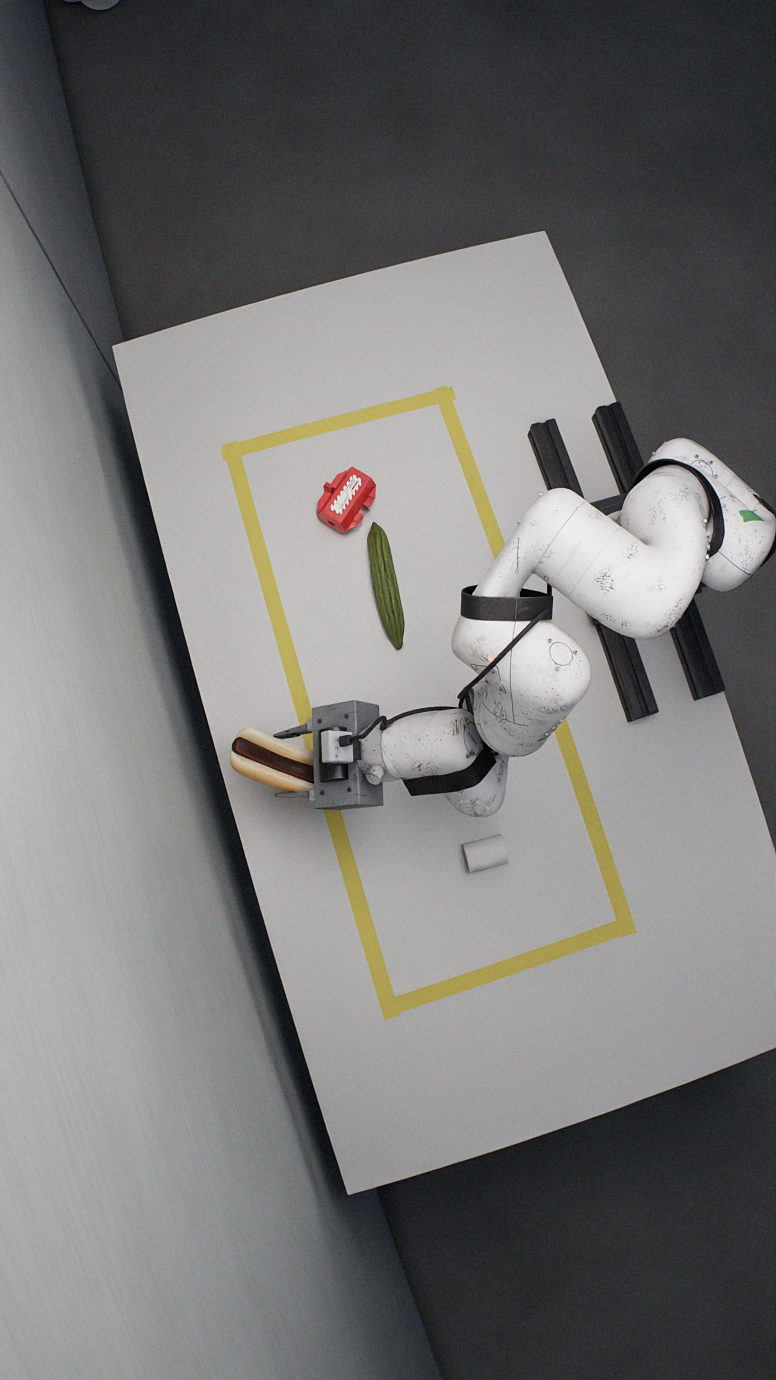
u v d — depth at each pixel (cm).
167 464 138.6
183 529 137.1
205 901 116.4
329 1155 144.5
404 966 127.8
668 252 222.7
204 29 234.4
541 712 86.6
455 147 227.3
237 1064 103.4
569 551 81.1
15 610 75.3
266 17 234.9
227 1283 70.4
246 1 236.1
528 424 139.6
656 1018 126.6
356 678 133.8
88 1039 61.3
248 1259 78.9
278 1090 121.9
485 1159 190.7
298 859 130.0
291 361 141.2
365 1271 138.1
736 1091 192.5
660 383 217.0
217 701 133.3
